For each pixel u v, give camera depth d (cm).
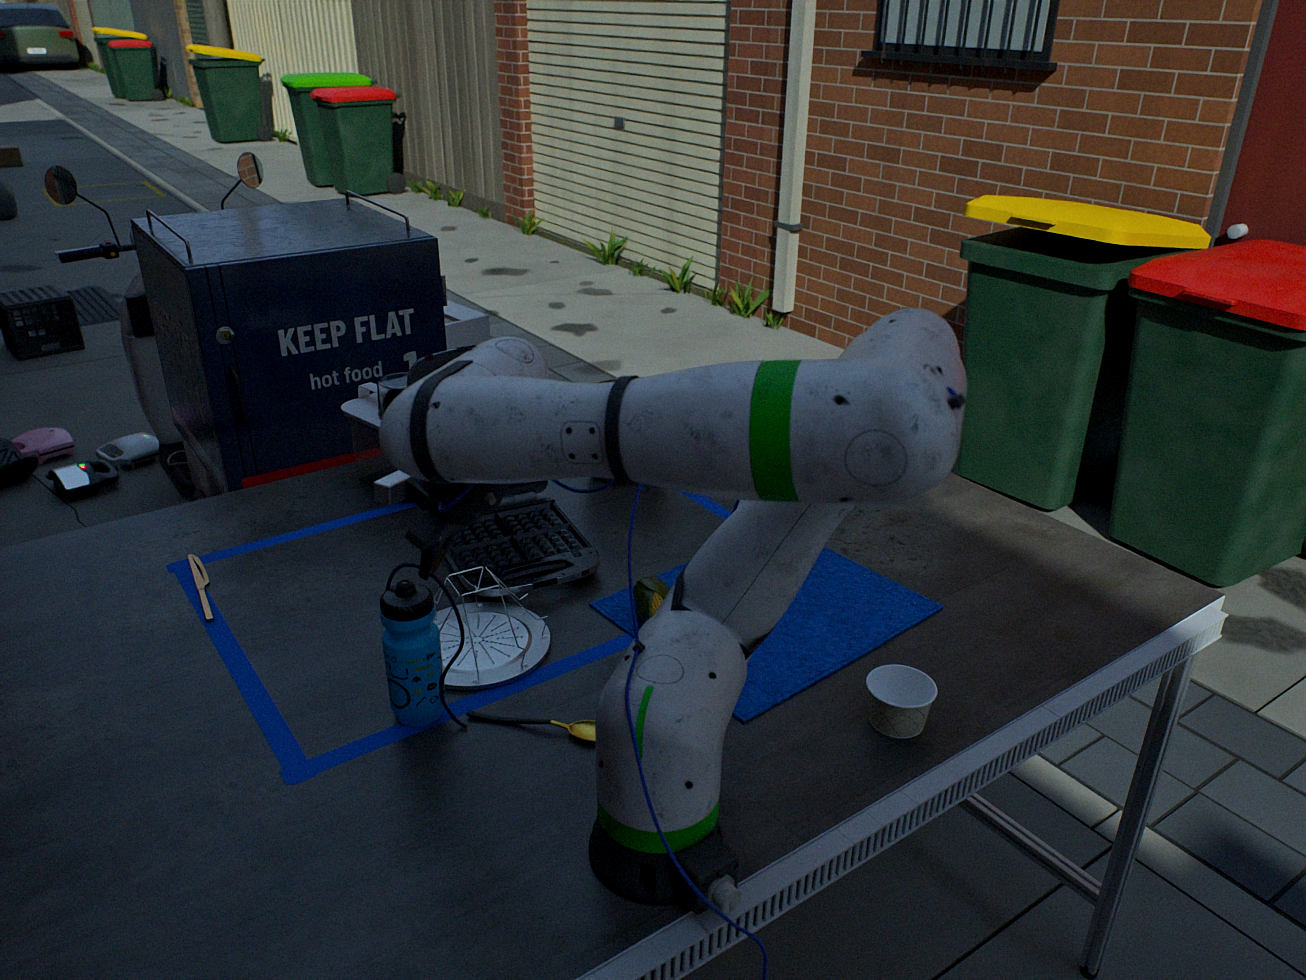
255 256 204.8
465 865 112.3
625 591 163.2
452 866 112.2
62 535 178.8
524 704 137.8
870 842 118.6
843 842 116.3
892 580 168.0
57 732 131.6
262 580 165.9
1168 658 152.8
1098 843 237.8
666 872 106.7
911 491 81.4
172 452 359.0
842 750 130.1
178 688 140.1
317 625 154.4
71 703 137.0
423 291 225.8
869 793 123.1
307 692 139.6
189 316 204.4
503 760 127.7
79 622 154.4
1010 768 133.6
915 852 234.7
